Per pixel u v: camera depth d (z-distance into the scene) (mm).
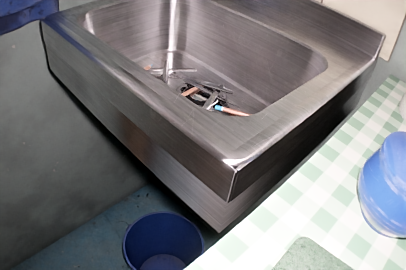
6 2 464
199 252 911
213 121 312
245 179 297
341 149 320
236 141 295
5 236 873
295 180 283
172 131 313
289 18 548
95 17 518
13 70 640
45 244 1047
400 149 218
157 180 1348
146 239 1010
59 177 938
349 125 352
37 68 688
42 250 1046
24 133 756
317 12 512
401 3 399
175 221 974
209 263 219
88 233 1132
